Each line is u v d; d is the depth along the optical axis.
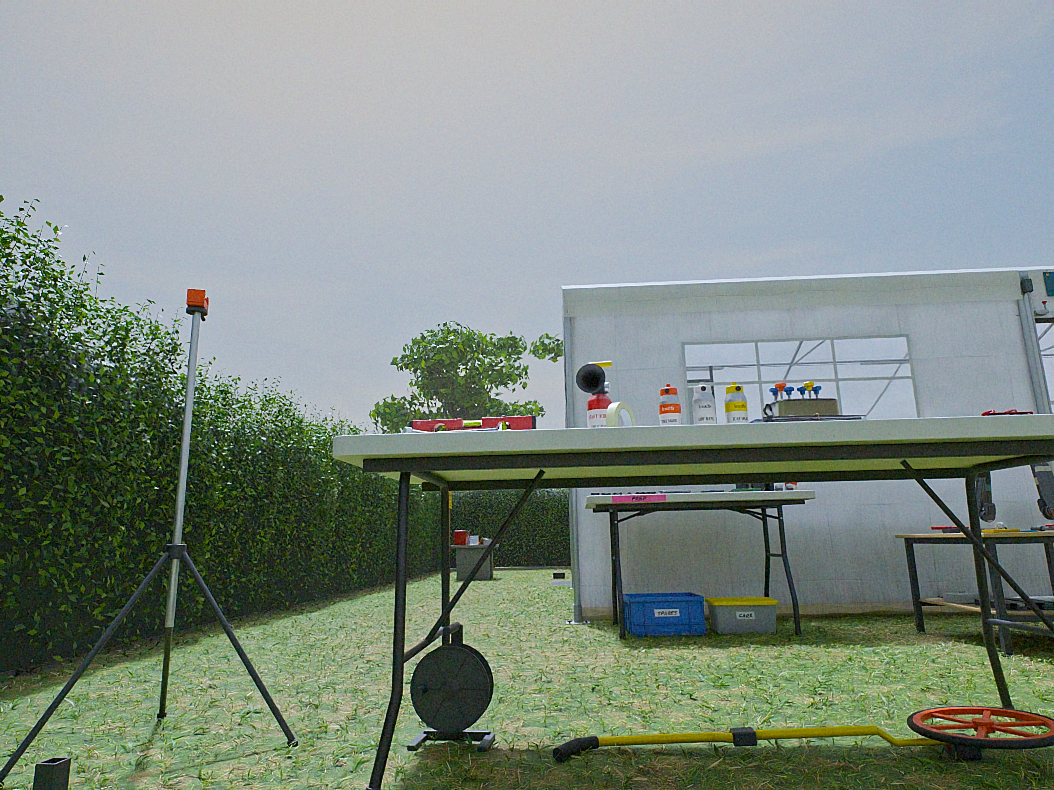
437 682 1.753
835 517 4.288
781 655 2.859
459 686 1.743
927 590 4.165
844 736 1.742
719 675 2.497
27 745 1.543
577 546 4.315
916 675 2.466
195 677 2.725
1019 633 3.325
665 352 4.578
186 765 1.624
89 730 1.958
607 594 4.269
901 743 1.584
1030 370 4.405
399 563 1.491
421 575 10.460
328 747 1.744
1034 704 2.021
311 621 4.566
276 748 1.693
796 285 4.589
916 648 2.977
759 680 2.439
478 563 1.753
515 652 3.103
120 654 3.295
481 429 1.492
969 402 4.393
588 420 1.971
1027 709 1.966
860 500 4.302
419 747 1.727
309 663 2.932
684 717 1.960
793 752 1.623
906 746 1.584
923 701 2.085
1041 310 4.453
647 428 1.428
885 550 4.230
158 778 1.536
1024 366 4.422
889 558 4.218
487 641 3.444
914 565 3.551
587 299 4.652
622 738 1.662
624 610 3.871
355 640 3.678
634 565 4.296
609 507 3.690
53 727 2.000
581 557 4.326
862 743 1.681
